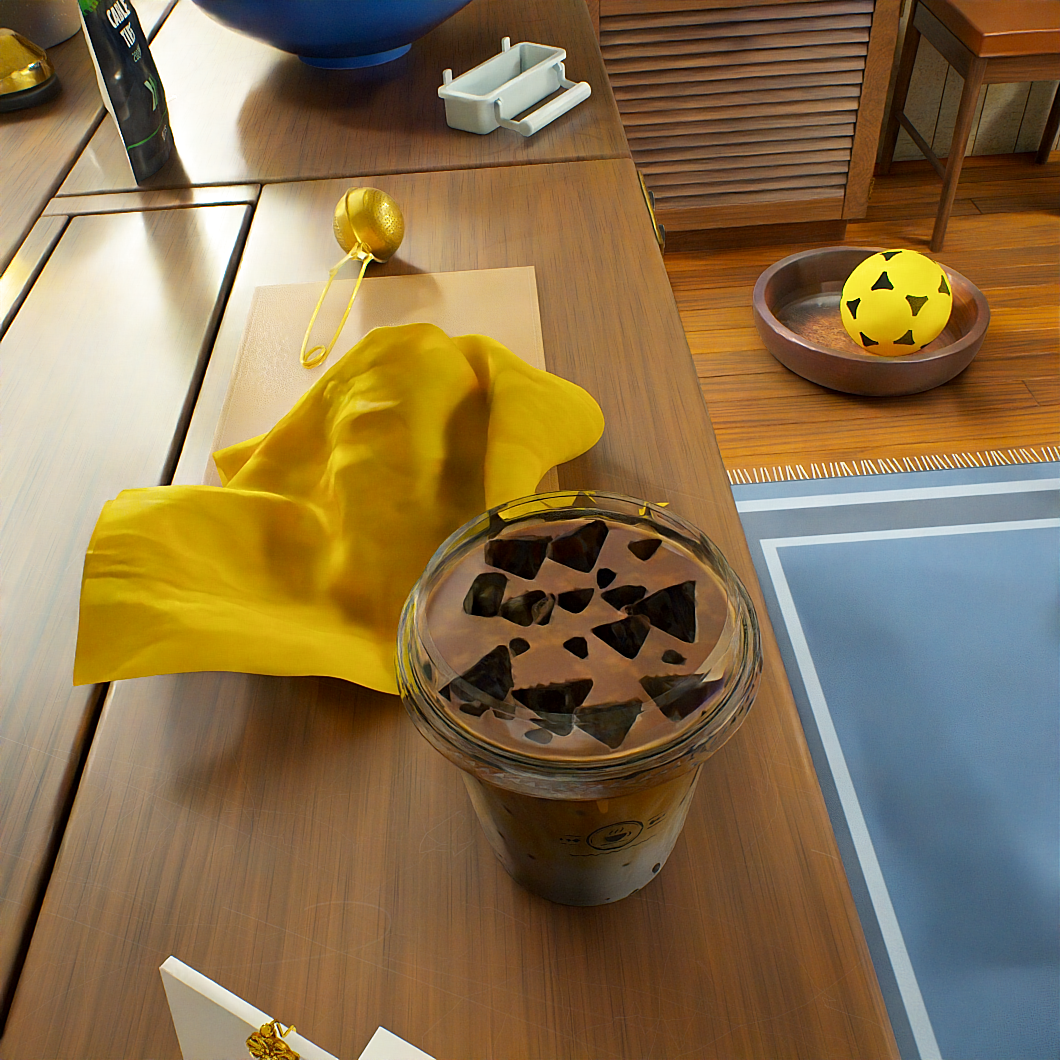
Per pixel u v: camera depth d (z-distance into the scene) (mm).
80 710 411
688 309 2271
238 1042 203
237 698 411
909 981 1189
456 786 377
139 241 702
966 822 1331
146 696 414
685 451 510
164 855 362
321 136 816
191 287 652
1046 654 1522
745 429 1954
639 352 575
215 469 511
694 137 2221
